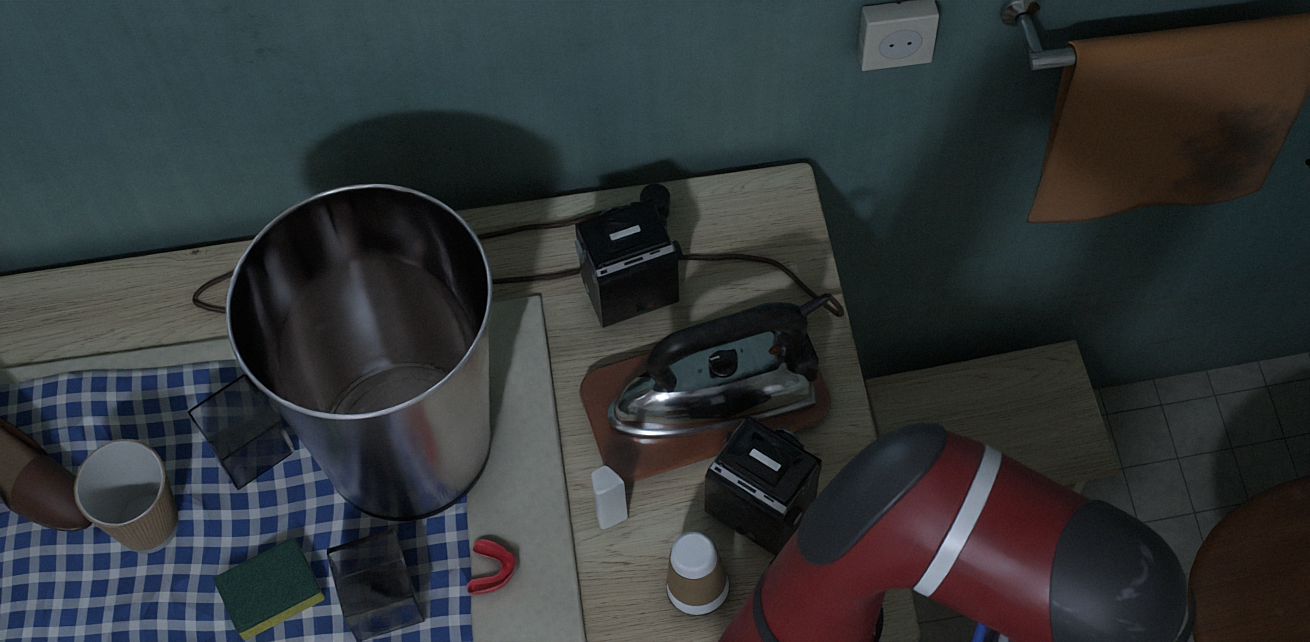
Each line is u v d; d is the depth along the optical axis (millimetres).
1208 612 2009
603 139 1968
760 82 1909
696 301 1927
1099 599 966
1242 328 2579
